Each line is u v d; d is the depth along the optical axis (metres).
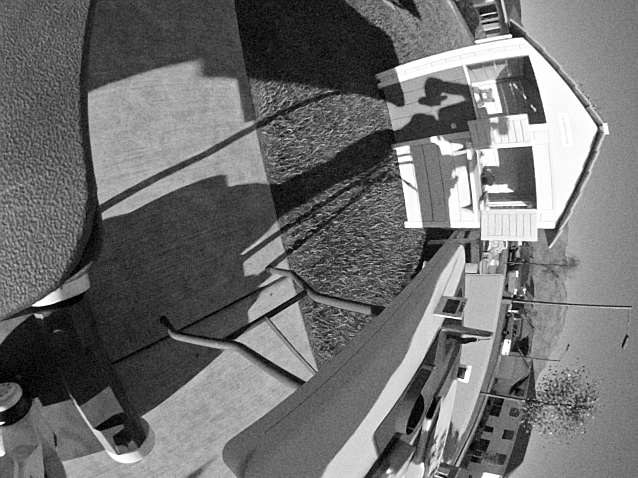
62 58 0.060
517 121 1.068
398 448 0.299
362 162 1.497
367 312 0.577
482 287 1.470
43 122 0.062
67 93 0.068
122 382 0.601
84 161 0.083
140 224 0.682
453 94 1.330
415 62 1.403
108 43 0.493
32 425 0.167
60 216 0.076
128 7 0.493
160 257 0.733
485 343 1.256
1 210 0.050
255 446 0.171
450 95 1.346
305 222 1.187
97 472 0.419
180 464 0.690
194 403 0.785
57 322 0.352
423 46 2.536
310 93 1.152
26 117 0.054
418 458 0.406
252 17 0.870
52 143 0.068
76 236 0.083
